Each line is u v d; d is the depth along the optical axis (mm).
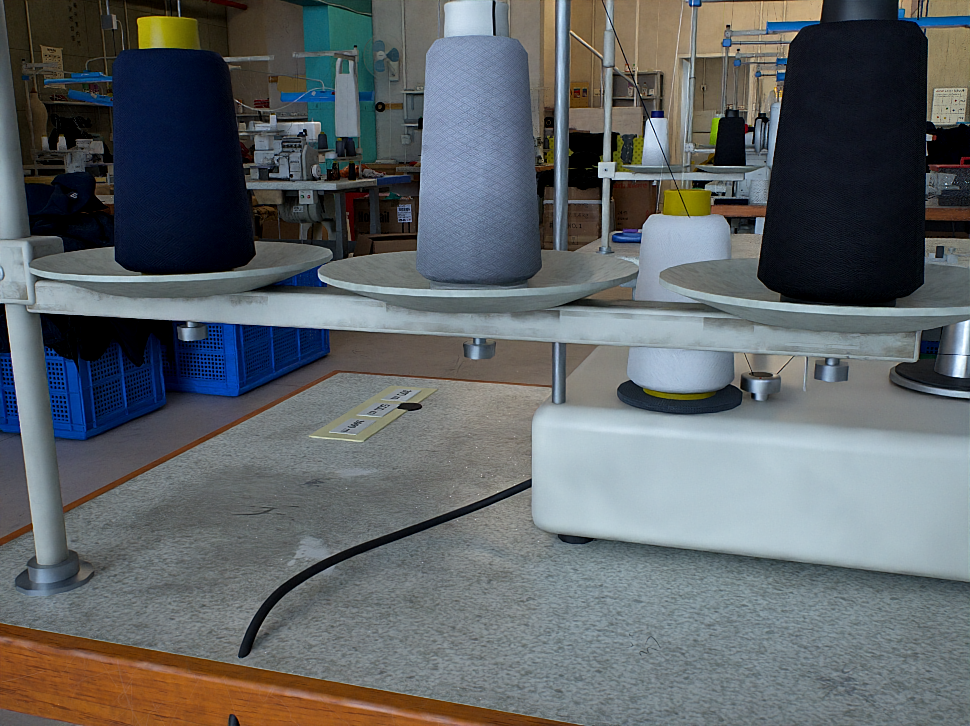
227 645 453
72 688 454
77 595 504
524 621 474
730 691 413
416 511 615
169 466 703
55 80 6258
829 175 336
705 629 465
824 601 492
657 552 552
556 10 499
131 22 11520
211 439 766
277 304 431
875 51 325
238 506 625
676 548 557
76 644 455
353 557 548
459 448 740
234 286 414
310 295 425
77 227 3319
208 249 426
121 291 406
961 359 566
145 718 445
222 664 437
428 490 652
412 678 424
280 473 687
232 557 549
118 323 3293
